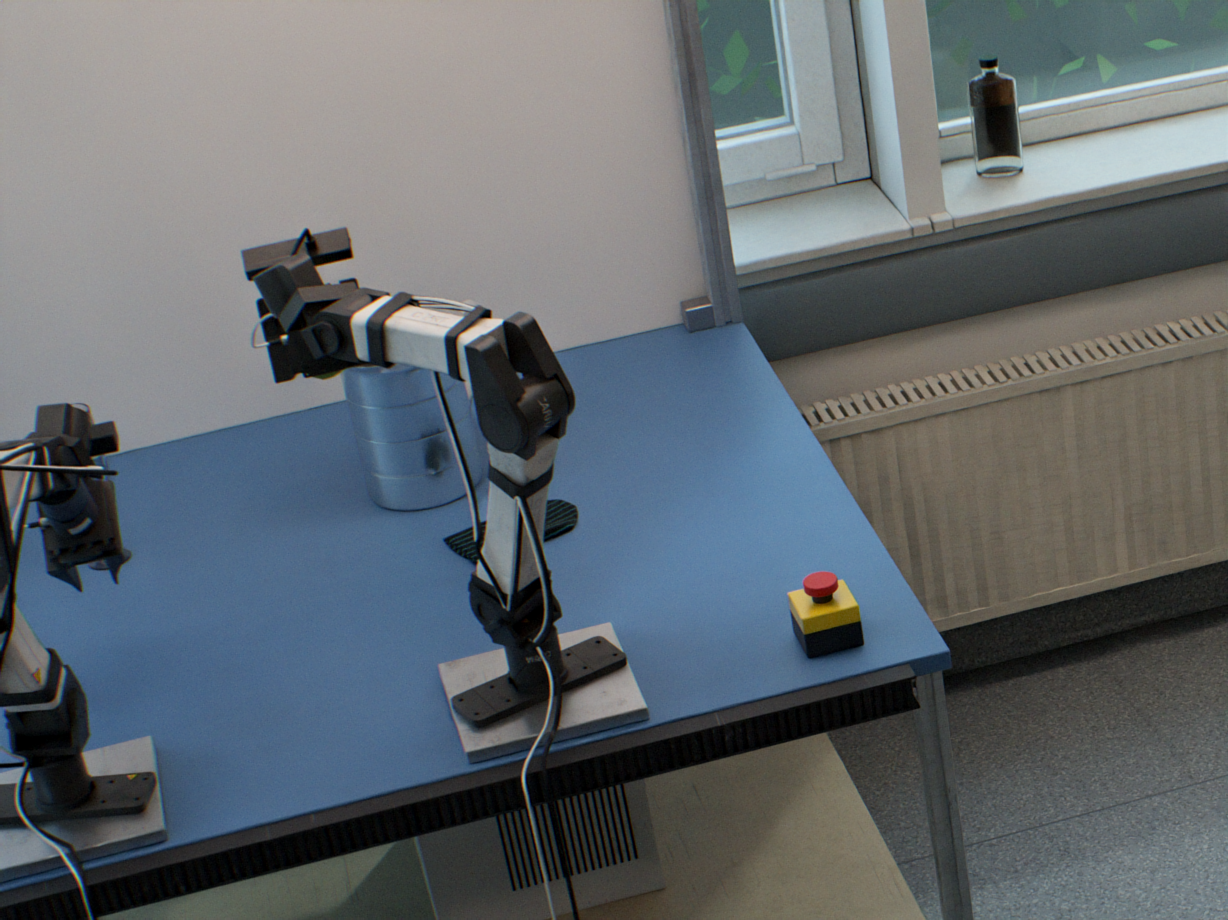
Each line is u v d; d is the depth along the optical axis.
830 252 4.387
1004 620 4.842
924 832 4.449
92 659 3.475
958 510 4.570
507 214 4.009
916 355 4.555
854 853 4.013
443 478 3.734
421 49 3.853
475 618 3.492
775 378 4.002
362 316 3.120
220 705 3.360
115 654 3.482
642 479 3.772
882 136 4.469
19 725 3.098
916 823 4.471
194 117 3.783
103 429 3.306
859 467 4.474
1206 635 4.886
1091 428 4.589
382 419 3.674
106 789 3.168
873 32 4.361
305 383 4.018
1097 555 4.707
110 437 3.299
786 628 3.419
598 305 4.123
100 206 3.791
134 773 3.193
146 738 3.275
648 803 3.898
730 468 3.780
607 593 3.521
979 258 4.488
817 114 4.492
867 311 4.462
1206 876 4.301
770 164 4.503
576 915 3.270
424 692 3.353
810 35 4.426
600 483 3.772
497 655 3.379
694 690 3.315
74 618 3.568
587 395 4.002
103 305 3.857
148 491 3.856
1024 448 4.565
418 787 3.185
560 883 3.907
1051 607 4.863
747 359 4.062
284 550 3.680
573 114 3.975
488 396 3.050
